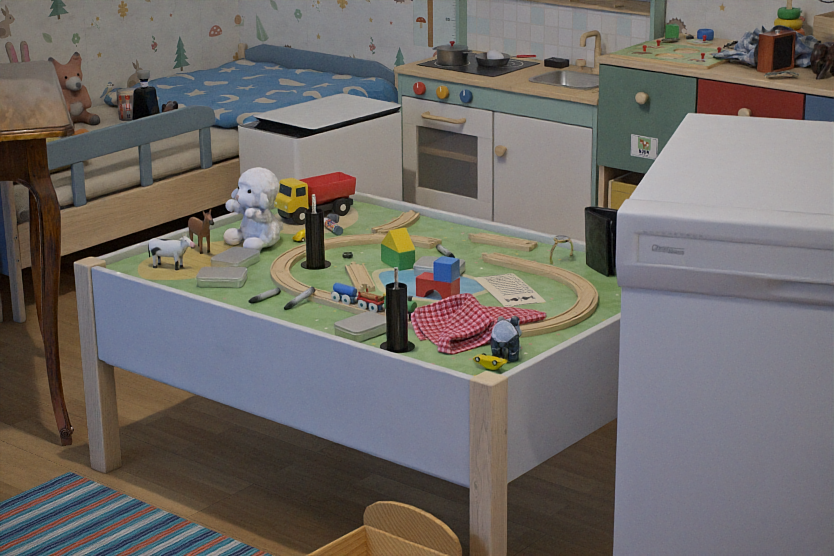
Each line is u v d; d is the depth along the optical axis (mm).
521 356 3010
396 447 3024
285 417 3195
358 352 3020
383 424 3029
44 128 3443
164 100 5371
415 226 3764
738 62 4471
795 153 2742
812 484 2522
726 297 2469
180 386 3373
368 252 3590
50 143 4464
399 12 5552
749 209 2447
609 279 3406
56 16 5383
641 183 2581
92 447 3614
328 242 3620
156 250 3486
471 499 2930
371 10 5628
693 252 2433
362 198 3948
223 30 5991
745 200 2488
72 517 3408
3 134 3421
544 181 4892
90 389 3562
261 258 3558
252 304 3286
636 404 2569
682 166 2672
